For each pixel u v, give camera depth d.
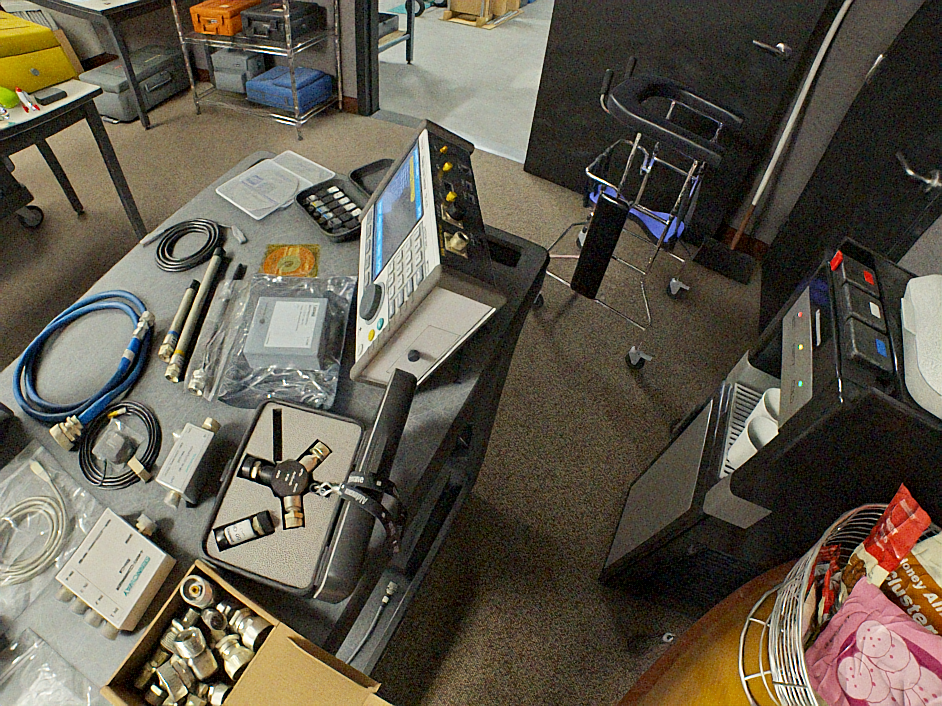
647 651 1.146
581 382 1.661
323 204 0.784
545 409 1.584
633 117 1.153
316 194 0.798
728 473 0.791
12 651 0.365
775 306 1.784
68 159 2.250
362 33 2.209
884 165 1.136
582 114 2.011
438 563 1.260
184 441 0.491
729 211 2.108
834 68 1.434
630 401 1.633
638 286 1.974
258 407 0.531
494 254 0.813
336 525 0.457
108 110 2.463
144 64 2.444
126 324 0.617
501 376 0.840
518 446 1.496
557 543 1.323
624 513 1.312
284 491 0.475
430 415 0.588
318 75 2.353
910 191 0.970
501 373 0.823
